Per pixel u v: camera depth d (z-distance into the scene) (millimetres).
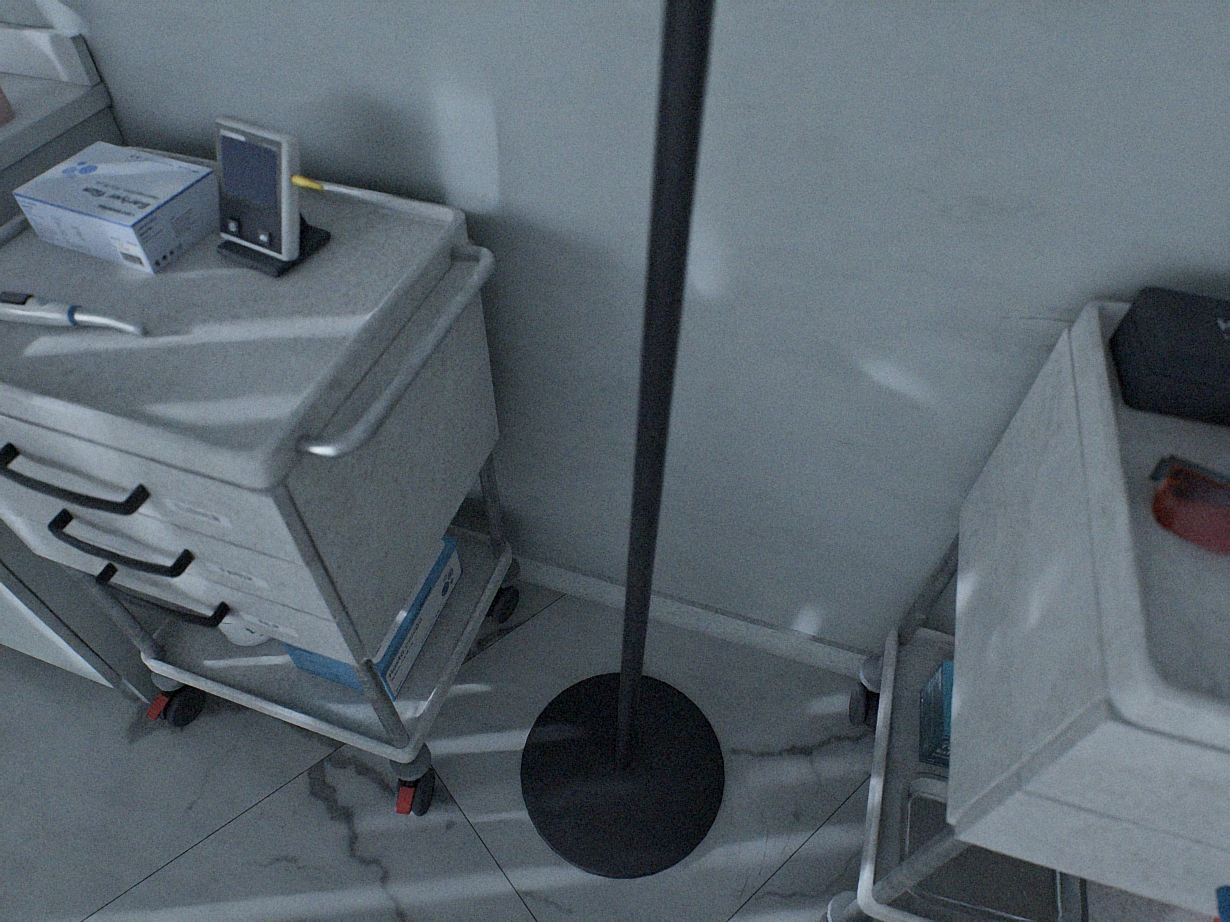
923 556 1116
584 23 717
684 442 1098
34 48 911
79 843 1176
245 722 1314
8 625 1159
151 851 1174
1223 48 575
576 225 886
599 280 934
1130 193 674
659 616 1452
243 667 1201
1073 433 664
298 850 1183
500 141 837
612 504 1259
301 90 866
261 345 726
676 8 392
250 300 770
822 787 1268
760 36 678
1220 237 676
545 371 1080
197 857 1171
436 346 730
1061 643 581
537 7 719
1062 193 693
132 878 1147
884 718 1084
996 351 835
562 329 1012
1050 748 557
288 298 773
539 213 890
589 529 1333
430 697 1161
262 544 712
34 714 1308
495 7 731
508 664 1399
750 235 826
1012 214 722
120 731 1295
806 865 1189
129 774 1249
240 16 819
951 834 726
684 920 1135
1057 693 565
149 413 665
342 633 820
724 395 1008
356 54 812
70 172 814
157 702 1248
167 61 891
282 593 786
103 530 821
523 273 963
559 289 964
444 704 1346
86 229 783
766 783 1271
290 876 1159
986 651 740
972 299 799
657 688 1360
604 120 782
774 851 1202
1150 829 575
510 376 1110
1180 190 659
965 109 669
